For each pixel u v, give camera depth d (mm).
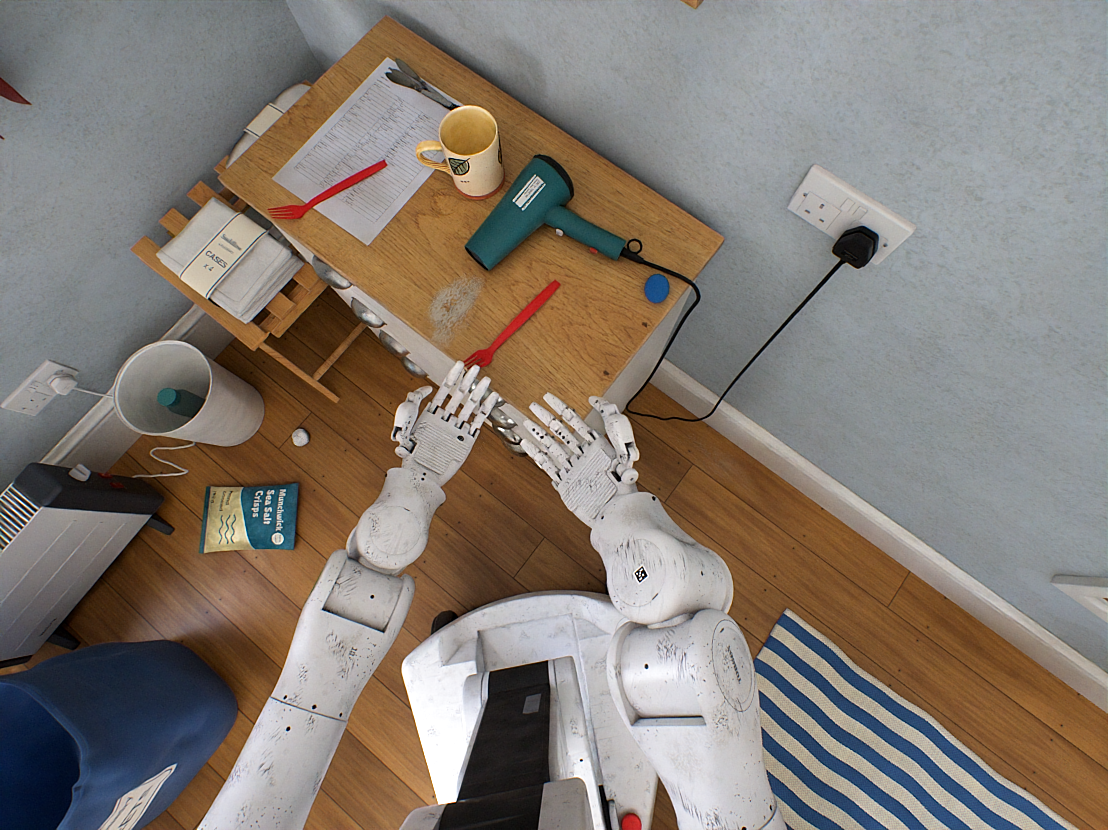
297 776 505
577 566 1603
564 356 852
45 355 1330
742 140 748
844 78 592
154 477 1678
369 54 984
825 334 978
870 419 1109
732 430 1597
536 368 848
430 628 1570
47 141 1074
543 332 861
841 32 556
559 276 882
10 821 1272
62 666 1193
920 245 700
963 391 867
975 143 560
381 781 1484
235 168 935
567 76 869
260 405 1695
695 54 687
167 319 1550
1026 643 1467
